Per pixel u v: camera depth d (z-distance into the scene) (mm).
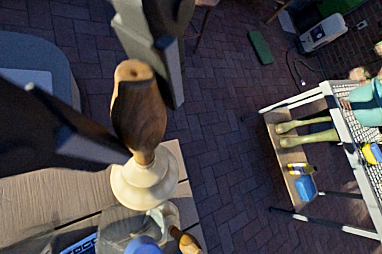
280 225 1336
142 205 163
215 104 1321
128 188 150
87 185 289
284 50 2135
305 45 2241
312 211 1582
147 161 113
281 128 1236
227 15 1710
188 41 1350
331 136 1074
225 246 1058
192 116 1184
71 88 617
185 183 377
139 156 101
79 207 276
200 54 1380
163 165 140
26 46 563
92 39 976
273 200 1367
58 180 272
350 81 1014
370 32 2164
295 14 2627
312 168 1108
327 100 852
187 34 1364
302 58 2341
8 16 807
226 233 1084
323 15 2245
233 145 1306
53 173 271
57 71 589
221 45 1542
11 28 801
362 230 834
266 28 2051
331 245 1593
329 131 1092
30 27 842
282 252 1275
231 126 1345
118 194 164
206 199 1076
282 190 1454
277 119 1340
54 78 579
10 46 542
